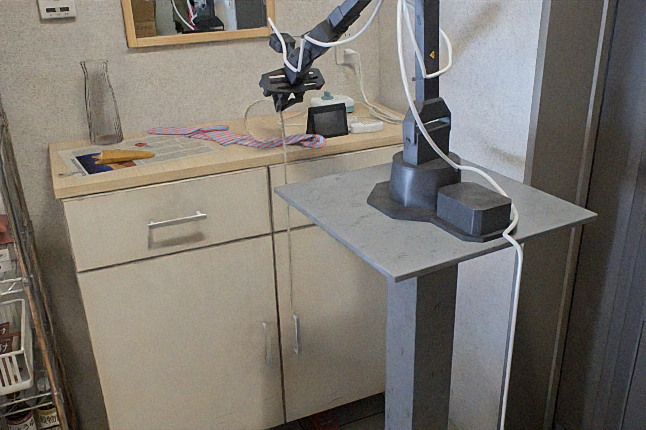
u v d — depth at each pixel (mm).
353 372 1835
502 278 1552
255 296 1605
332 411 2063
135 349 1522
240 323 1616
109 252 1408
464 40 1515
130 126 1699
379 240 1033
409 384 1291
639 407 1313
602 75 1335
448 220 1068
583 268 1506
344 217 1122
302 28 1792
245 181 1479
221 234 1504
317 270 1653
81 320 1844
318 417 2006
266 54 1778
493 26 1408
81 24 1562
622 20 1275
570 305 1567
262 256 1570
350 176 1313
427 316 1229
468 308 1720
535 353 1600
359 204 1175
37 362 1837
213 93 1757
